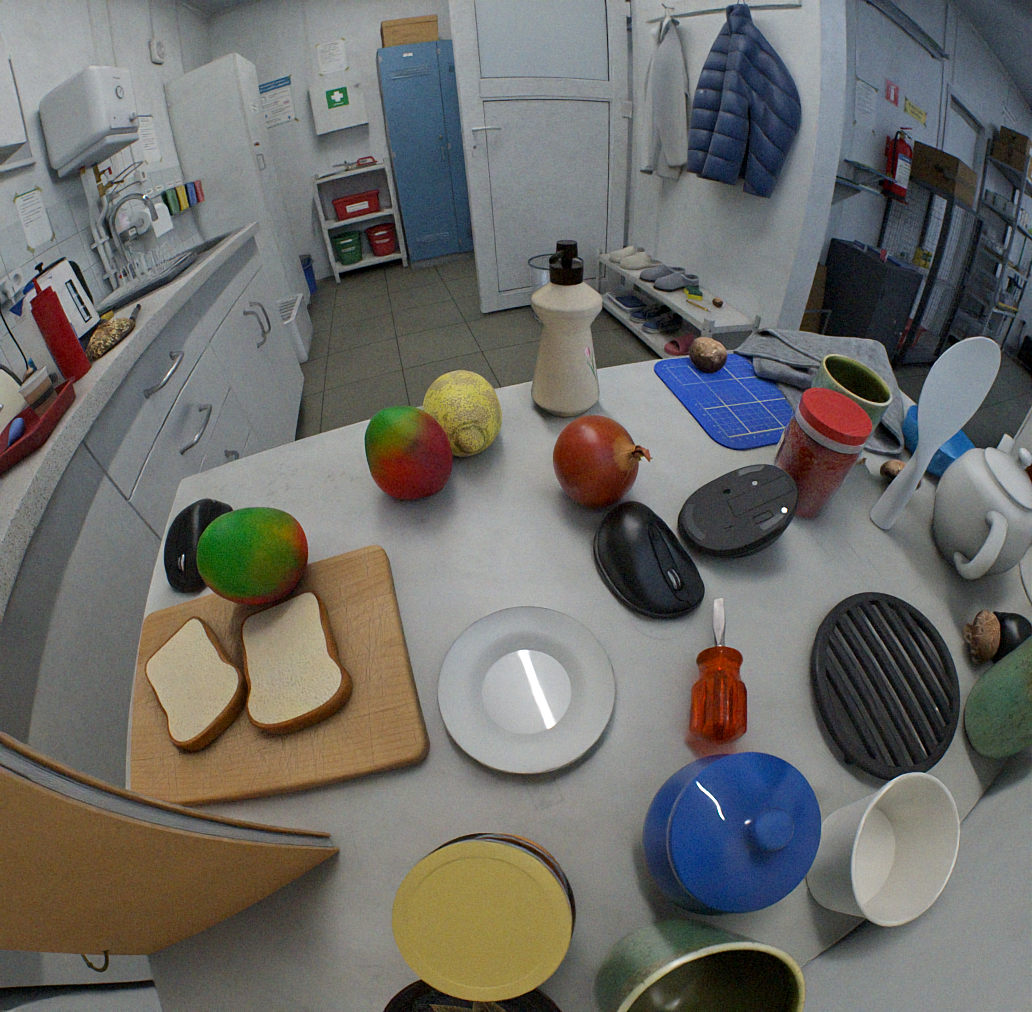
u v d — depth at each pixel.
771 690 0.252
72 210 0.705
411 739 0.237
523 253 2.149
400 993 0.126
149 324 0.591
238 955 0.148
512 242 2.083
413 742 0.236
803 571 0.309
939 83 0.717
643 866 0.194
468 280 2.787
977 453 0.257
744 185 1.145
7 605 0.251
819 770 0.212
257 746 0.232
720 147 1.048
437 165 2.493
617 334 2.118
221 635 0.285
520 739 0.241
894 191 1.298
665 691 0.262
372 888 0.191
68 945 0.064
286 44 1.627
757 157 1.028
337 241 2.871
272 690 0.245
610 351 1.999
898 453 0.395
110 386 0.476
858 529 0.331
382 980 0.152
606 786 0.227
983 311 2.286
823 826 0.183
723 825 0.147
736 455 0.400
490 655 0.278
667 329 1.974
